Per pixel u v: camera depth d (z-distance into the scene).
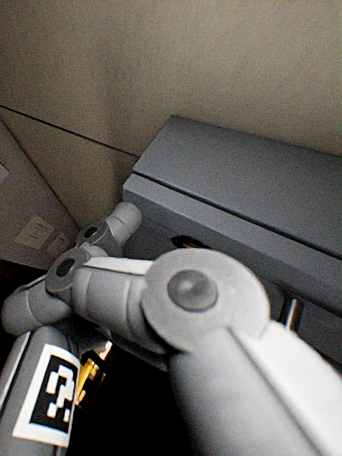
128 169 0.282
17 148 0.498
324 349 0.163
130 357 3.873
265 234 0.105
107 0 0.126
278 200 0.111
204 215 0.116
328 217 0.102
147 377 2.742
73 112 0.248
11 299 0.050
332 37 0.087
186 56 0.125
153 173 0.135
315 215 0.103
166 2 0.110
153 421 1.927
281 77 0.107
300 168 0.118
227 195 0.117
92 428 3.473
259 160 0.125
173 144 0.145
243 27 0.100
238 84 0.121
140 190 0.132
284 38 0.095
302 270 0.094
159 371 2.464
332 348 0.151
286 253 0.099
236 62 0.113
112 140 0.247
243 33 0.102
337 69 0.093
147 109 0.177
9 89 0.297
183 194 0.126
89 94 0.205
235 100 0.129
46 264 1.023
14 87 0.283
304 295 0.111
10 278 2.166
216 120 0.148
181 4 0.107
